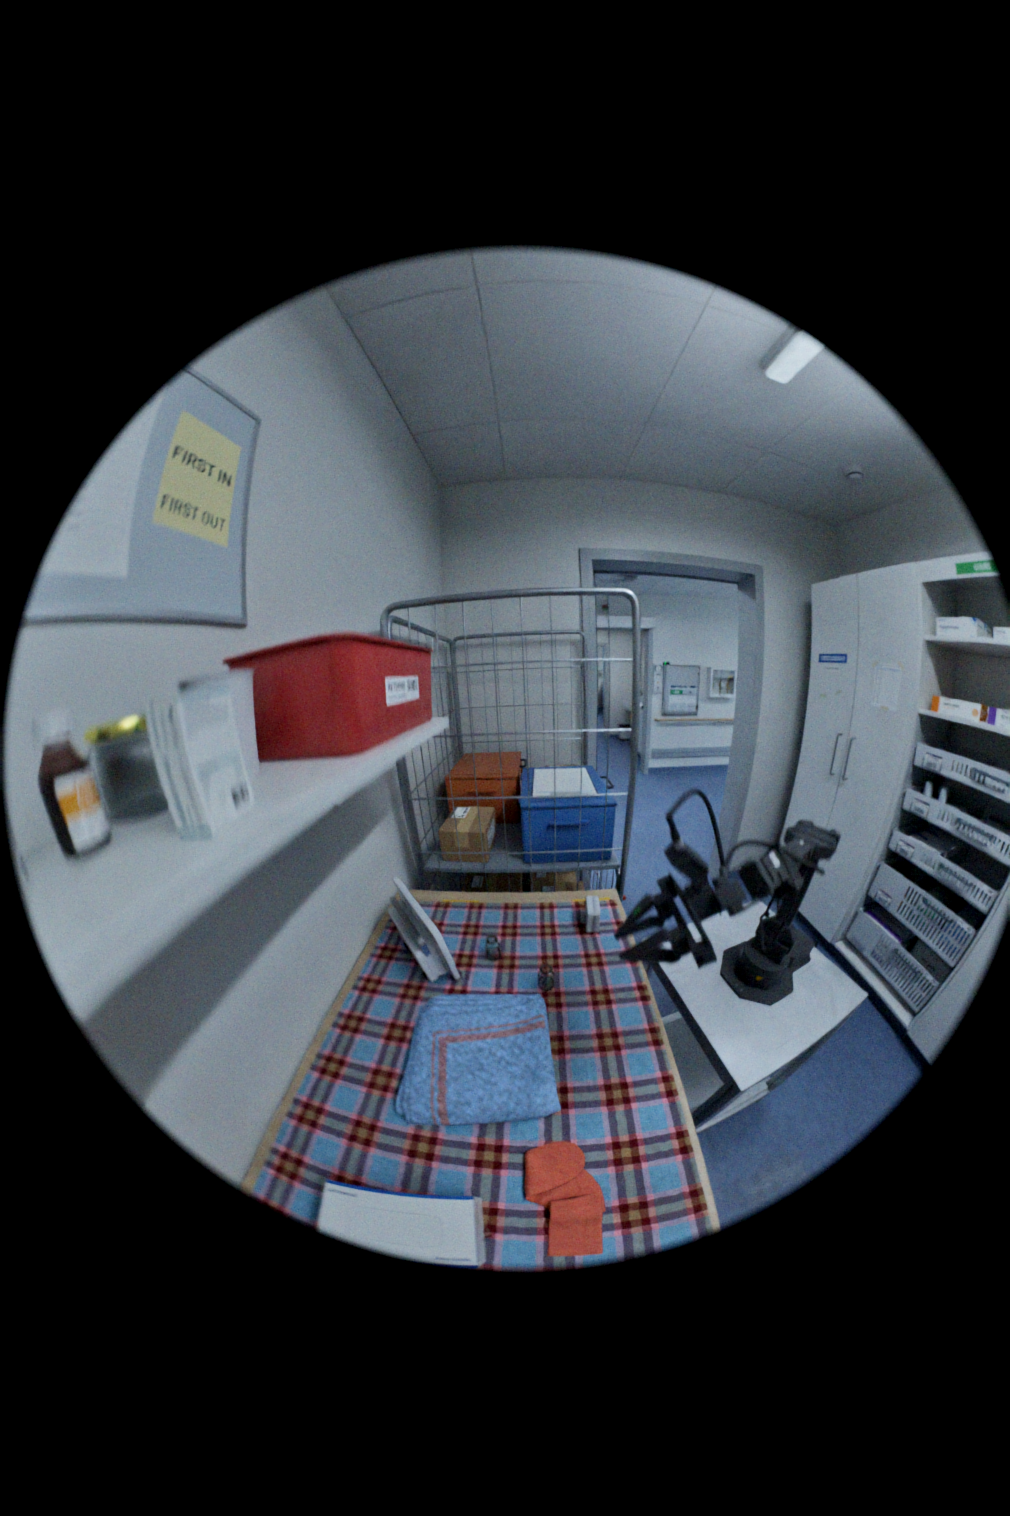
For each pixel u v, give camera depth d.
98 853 0.108
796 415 0.521
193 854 0.130
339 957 0.559
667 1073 0.344
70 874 0.078
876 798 0.935
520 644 1.550
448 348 0.478
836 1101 0.428
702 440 0.850
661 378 0.567
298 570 0.470
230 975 0.289
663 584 3.180
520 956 0.638
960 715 0.530
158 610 0.214
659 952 0.333
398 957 0.629
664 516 1.310
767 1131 0.462
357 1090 0.323
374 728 0.386
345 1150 0.219
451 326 0.394
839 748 1.169
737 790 1.740
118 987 0.127
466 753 1.591
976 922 0.385
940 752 0.624
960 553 0.430
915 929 0.635
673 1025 0.850
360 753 0.360
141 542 0.166
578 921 0.737
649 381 0.592
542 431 0.923
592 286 0.253
